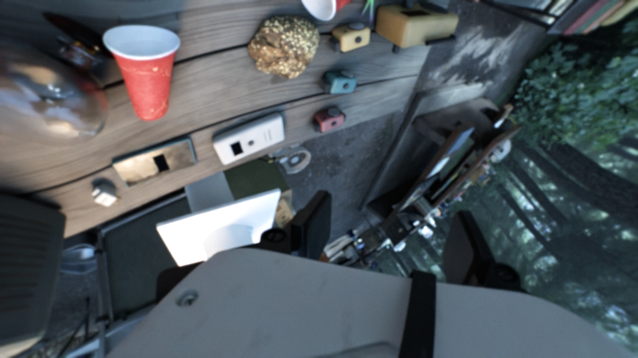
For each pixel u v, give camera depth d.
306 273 0.051
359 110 0.604
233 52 0.311
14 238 0.236
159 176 0.395
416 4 0.373
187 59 0.284
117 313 0.929
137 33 0.210
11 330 0.209
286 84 0.417
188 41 0.259
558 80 3.418
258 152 0.524
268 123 0.439
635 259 8.431
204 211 0.539
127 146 0.317
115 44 0.192
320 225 0.110
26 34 0.177
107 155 0.302
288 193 1.596
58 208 0.308
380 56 0.479
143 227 1.225
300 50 0.327
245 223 0.688
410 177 4.318
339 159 2.461
